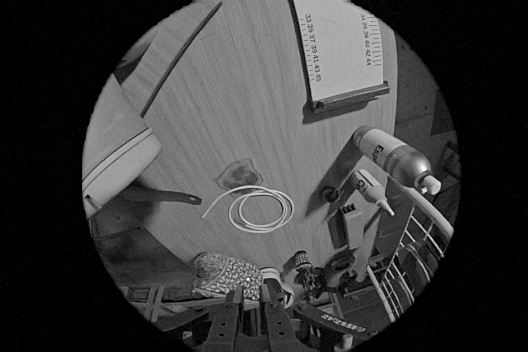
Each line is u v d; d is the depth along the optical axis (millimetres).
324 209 400
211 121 260
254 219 393
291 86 245
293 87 246
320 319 84
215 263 401
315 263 544
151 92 211
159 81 206
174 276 1854
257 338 70
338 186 364
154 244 1490
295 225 421
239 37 202
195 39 196
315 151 310
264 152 300
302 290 668
